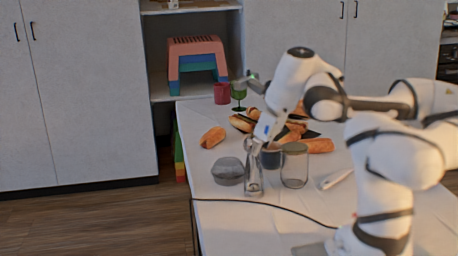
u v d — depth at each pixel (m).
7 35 2.588
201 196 1.513
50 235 2.645
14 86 2.698
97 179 2.997
